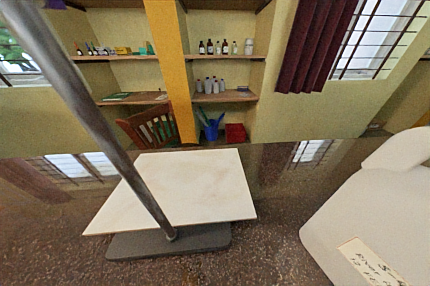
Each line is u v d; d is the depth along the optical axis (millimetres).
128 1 1164
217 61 1680
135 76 1700
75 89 64
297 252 197
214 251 199
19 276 177
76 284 171
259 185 301
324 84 1313
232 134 1856
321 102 1579
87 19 1338
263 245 205
